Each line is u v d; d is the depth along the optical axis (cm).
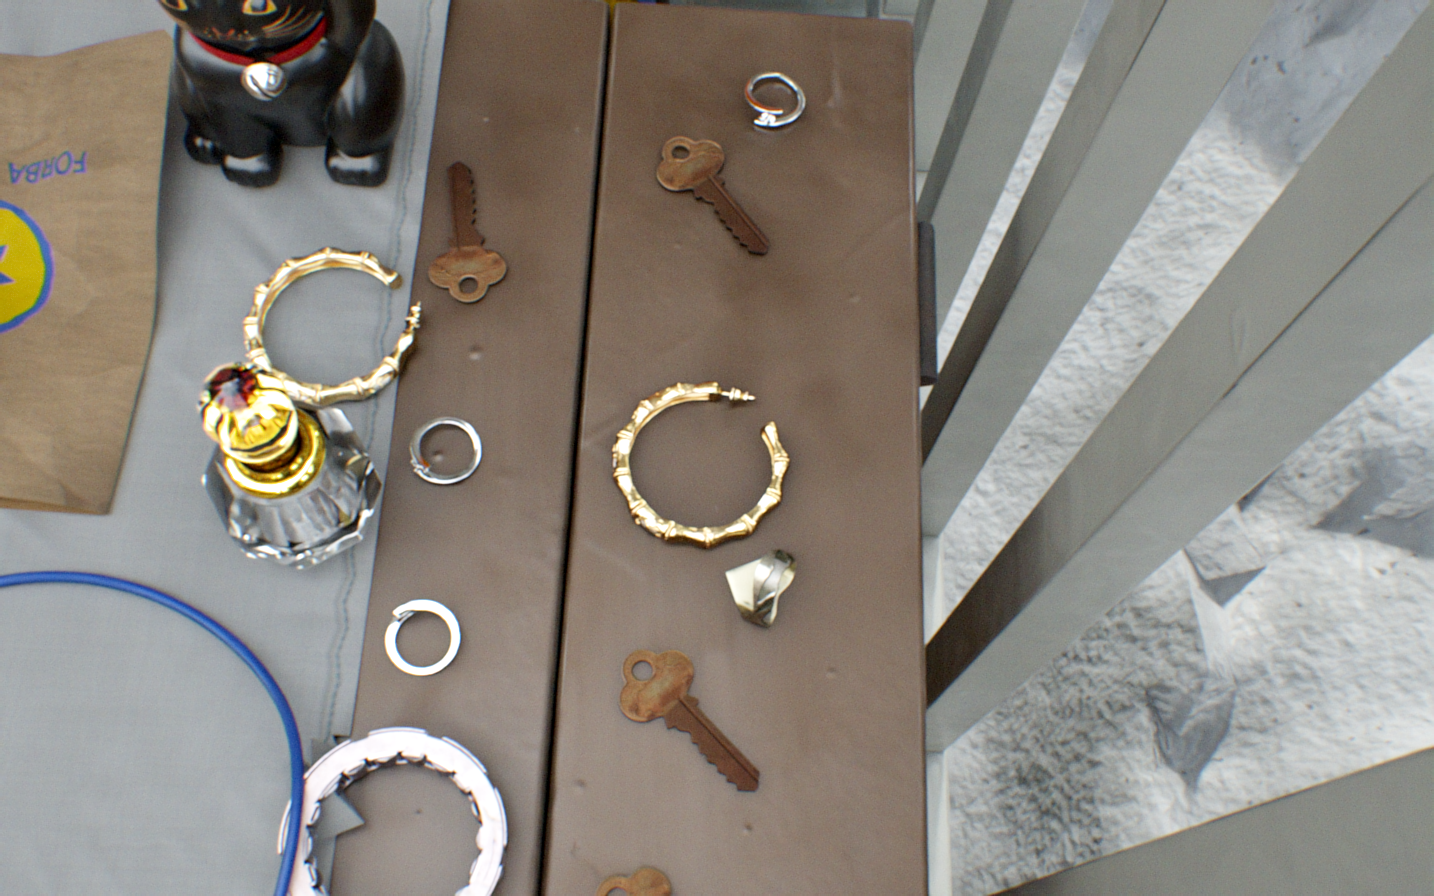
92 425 43.5
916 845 40.7
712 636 42.7
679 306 46.8
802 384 46.0
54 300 45.5
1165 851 35.4
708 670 42.3
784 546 43.9
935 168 72.7
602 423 45.1
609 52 50.8
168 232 46.8
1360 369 31.7
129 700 41.0
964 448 69.7
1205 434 35.4
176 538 42.9
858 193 48.8
